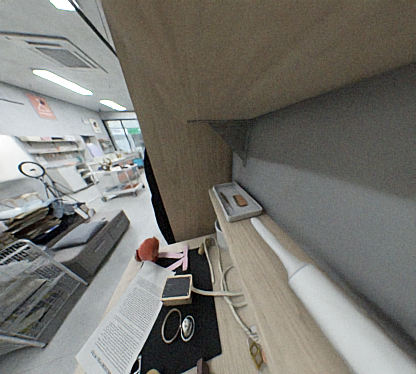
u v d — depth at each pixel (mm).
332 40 62
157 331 317
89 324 846
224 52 67
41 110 2976
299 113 181
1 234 667
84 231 1168
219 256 511
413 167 90
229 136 346
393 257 106
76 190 3434
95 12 1289
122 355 282
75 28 1445
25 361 704
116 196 3006
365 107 112
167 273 454
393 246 105
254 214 291
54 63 1961
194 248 563
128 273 470
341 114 130
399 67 90
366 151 115
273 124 241
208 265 482
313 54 72
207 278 436
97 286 1080
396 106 94
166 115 377
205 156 481
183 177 499
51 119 3175
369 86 107
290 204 223
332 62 81
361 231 126
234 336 303
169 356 278
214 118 282
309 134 170
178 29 51
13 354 730
